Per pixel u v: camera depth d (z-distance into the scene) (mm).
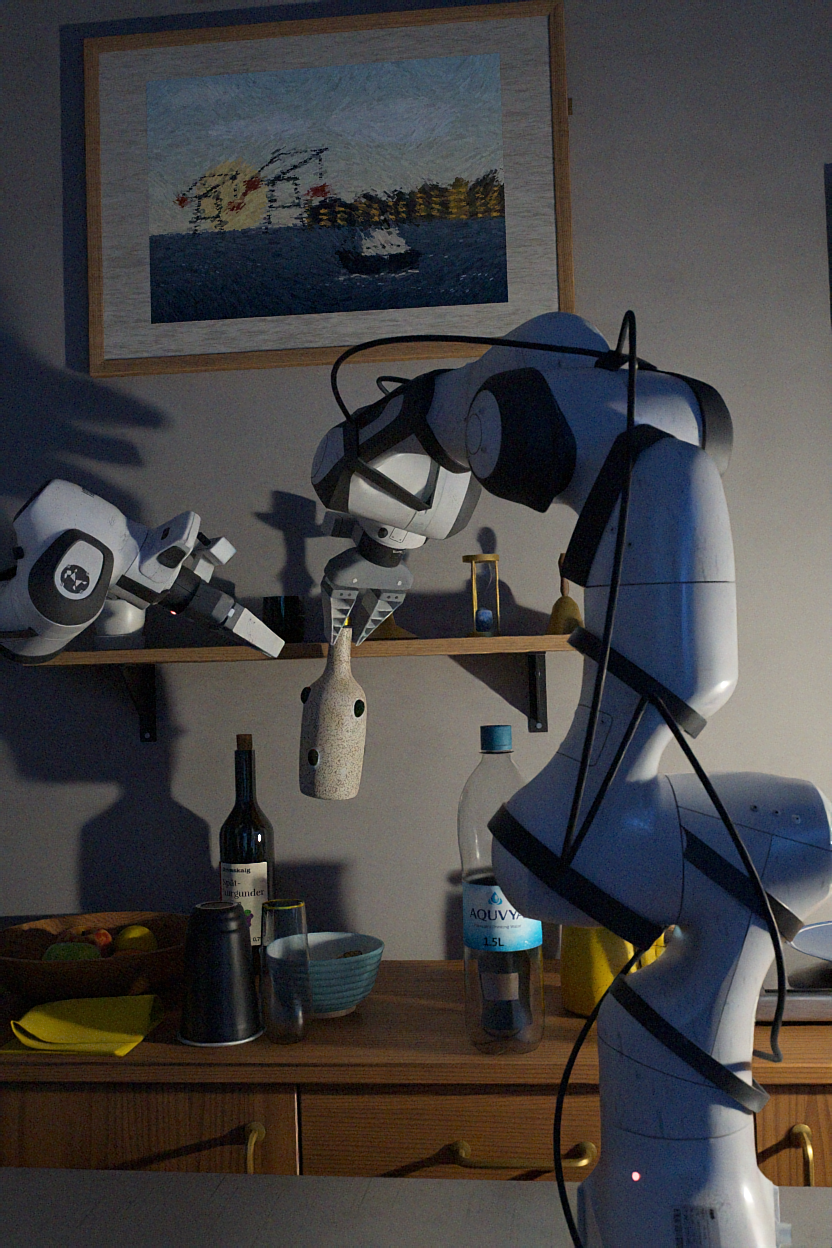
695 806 868
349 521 1508
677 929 922
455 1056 1275
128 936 1602
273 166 1765
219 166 1773
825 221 1699
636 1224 829
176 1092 1291
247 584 1766
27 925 1647
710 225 1715
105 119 1793
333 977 1401
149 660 1613
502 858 881
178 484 1780
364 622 1542
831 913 1672
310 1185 1125
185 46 1784
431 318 1736
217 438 1776
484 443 933
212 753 1764
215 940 1345
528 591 1725
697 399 965
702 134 1719
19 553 1349
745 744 1690
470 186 1735
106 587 1372
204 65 1780
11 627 1382
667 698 849
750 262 1708
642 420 936
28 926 1647
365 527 1441
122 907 1771
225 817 1759
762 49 1714
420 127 1745
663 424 943
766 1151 1229
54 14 1820
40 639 1377
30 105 1820
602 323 1726
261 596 1763
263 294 1761
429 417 1139
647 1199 839
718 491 878
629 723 859
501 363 1040
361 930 1735
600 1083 900
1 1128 1309
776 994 1334
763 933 858
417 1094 1266
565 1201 864
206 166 1775
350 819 1741
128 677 1689
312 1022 1414
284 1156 1277
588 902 853
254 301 1762
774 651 1689
